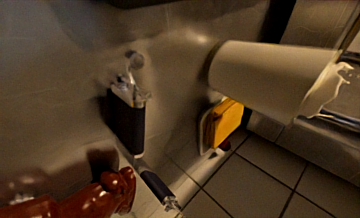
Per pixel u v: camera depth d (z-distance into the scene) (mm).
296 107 145
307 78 137
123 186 159
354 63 579
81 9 97
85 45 107
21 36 86
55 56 99
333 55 137
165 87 179
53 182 139
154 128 200
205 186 386
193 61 192
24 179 121
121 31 118
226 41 222
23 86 96
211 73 203
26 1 82
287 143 408
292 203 352
